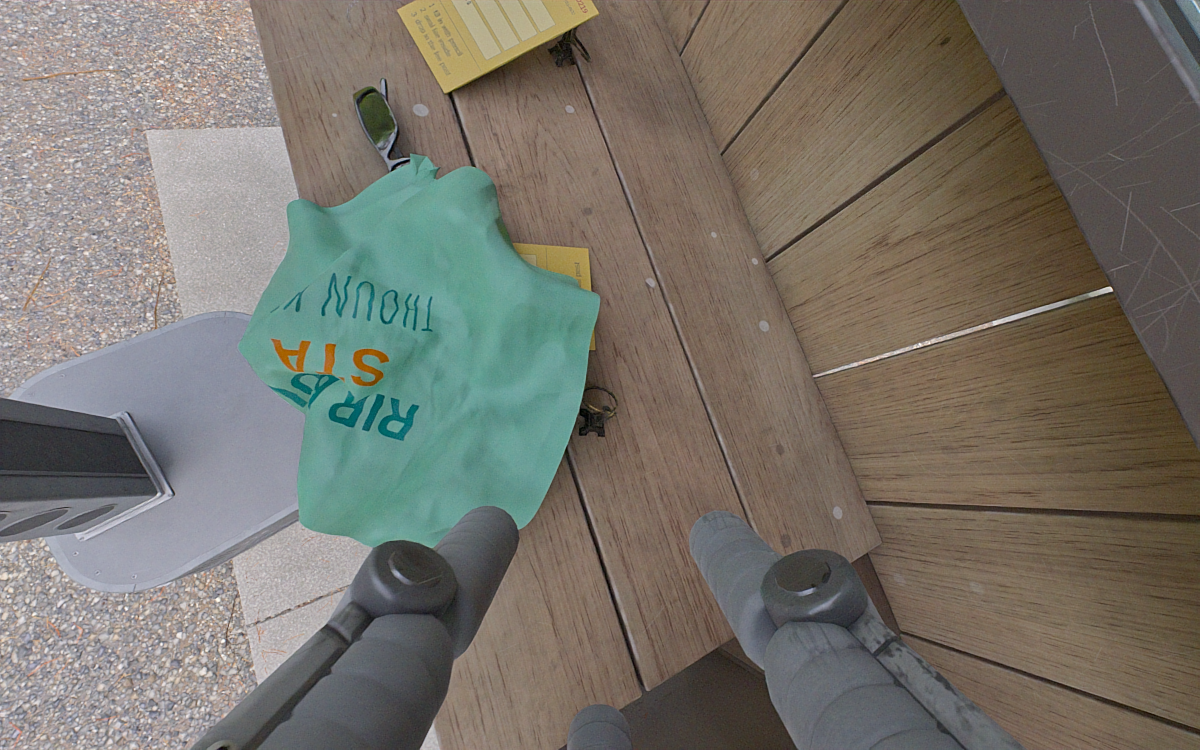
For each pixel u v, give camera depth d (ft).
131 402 2.500
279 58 1.100
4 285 3.102
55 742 2.648
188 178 3.650
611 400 1.165
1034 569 1.003
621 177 1.375
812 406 1.391
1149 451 0.791
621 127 1.421
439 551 0.257
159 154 3.624
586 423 1.100
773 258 1.465
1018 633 1.068
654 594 1.072
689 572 1.116
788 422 1.343
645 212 1.365
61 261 3.243
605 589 1.037
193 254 3.523
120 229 3.416
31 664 2.695
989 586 1.102
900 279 1.106
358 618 0.185
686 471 1.186
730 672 1.242
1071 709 1.007
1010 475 0.998
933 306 1.053
